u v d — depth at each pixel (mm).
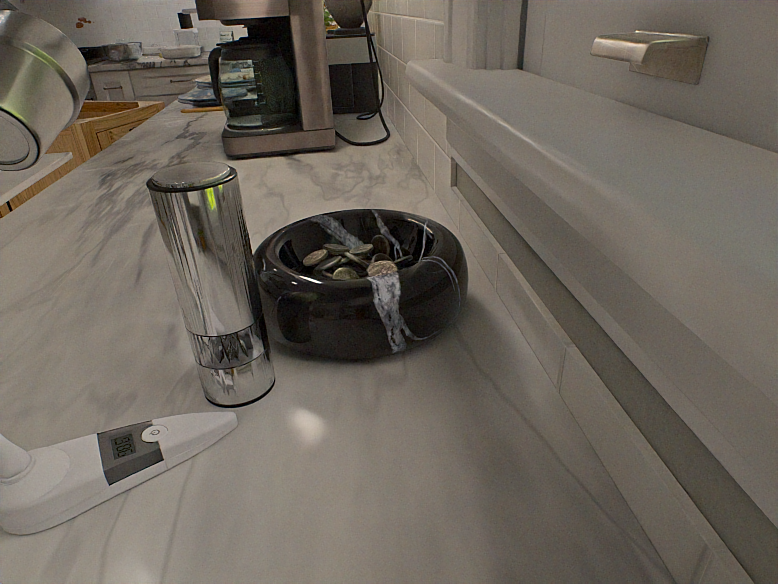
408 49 888
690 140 236
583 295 309
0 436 281
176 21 3589
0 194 784
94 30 3565
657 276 157
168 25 3596
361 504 300
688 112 267
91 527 295
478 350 424
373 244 508
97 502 305
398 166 903
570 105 322
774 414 169
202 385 380
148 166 987
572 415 354
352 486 311
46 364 437
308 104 967
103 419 374
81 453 313
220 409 377
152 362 432
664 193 178
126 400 391
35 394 403
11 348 461
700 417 213
